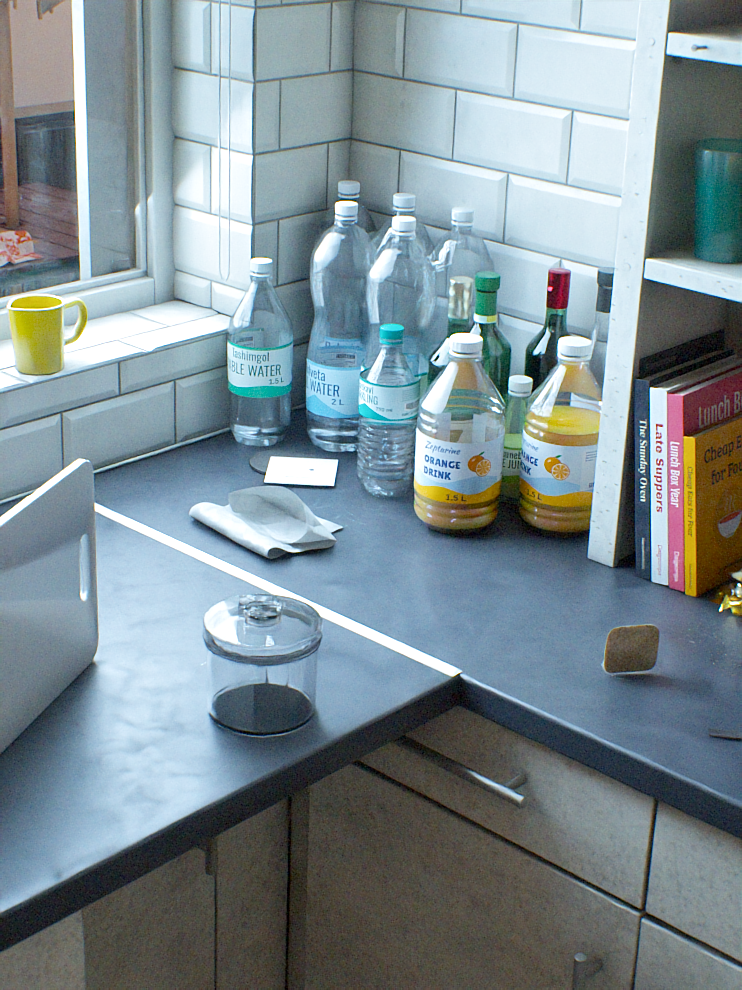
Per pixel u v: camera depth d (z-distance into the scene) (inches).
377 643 74.35
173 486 90.02
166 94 95.89
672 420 77.88
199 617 76.04
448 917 77.81
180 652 72.93
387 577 80.60
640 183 75.48
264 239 95.67
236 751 65.64
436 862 77.37
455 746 74.46
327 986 85.60
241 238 95.37
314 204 97.84
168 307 99.27
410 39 93.38
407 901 79.51
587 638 75.51
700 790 64.63
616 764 67.20
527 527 86.68
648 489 79.86
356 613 76.97
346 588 79.33
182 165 97.15
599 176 87.19
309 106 95.26
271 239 96.09
